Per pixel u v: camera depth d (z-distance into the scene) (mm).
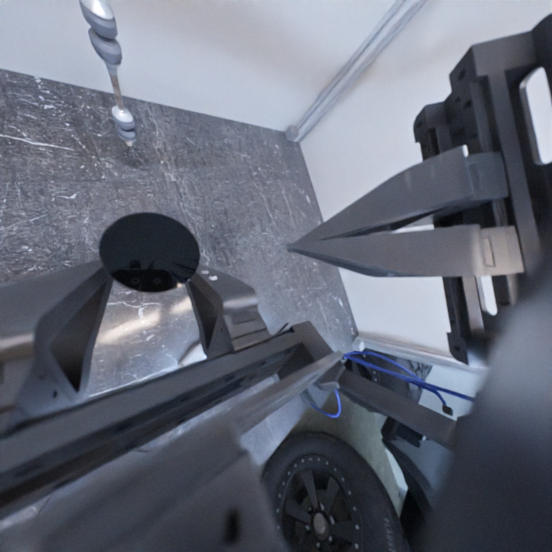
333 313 727
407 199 67
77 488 278
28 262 283
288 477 1047
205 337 98
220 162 507
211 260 456
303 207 698
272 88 492
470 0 340
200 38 339
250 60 405
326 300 711
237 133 555
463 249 59
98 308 82
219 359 63
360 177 595
